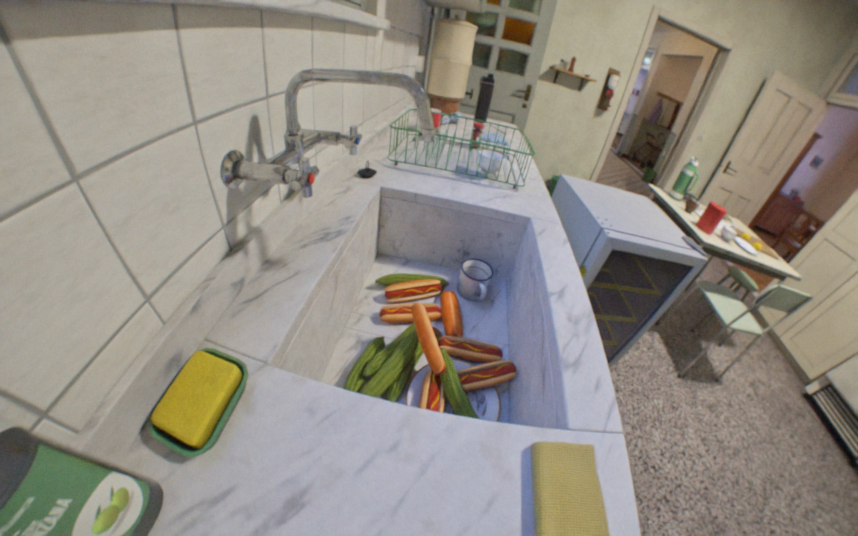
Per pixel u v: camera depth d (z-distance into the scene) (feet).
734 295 4.318
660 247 2.462
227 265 1.203
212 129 0.971
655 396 4.119
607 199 3.156
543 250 1.943
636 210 3.086
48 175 0.427
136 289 0.770
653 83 14.457
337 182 2.316
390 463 0.870
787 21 4.167
